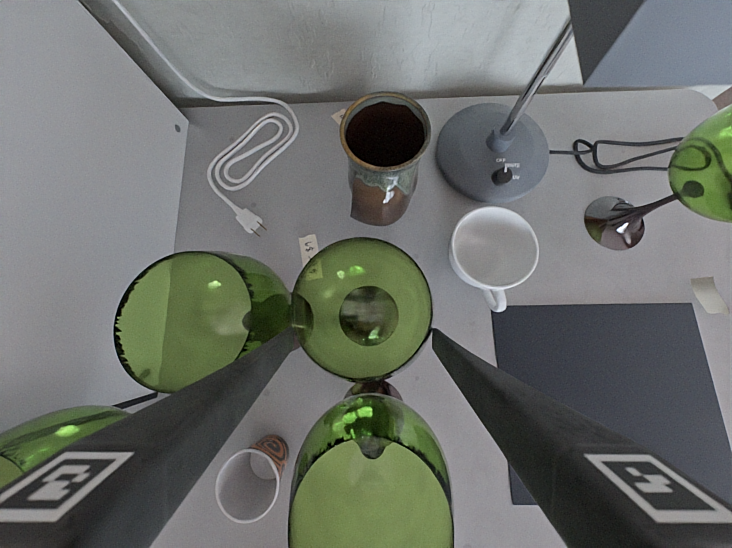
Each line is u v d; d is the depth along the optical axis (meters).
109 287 0.276
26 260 0.210
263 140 0.401
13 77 0.208
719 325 0.327
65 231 0.238
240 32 0.334
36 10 0.225
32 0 0.222
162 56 0.339
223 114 0.413
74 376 0.240
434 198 0.373
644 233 0.354
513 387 0.094
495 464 0.303
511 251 0.325
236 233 0.371
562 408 0.081
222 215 0.377
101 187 0.272
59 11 0.242
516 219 0.300
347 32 0.336
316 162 0.390
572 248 0.352
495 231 0.332
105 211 0.275
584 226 0.358
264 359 0.127
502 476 0.300
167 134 0.366
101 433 0.066
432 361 0.328
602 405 0.309
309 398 0.323
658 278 0.341
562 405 0.083
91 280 0.258
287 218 0.373
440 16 0.320
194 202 0.383
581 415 0.077
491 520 0.292
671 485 0.053
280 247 0.365
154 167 0.341
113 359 0.276
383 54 0.364
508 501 0.295
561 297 0.339
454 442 0.309
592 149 0.368
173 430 0.069
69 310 0.238
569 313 0.332
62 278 0.234
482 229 0.337
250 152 0.392
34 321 0.214
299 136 0.400
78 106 0.254
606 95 0.399
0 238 0.196
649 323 0.327
